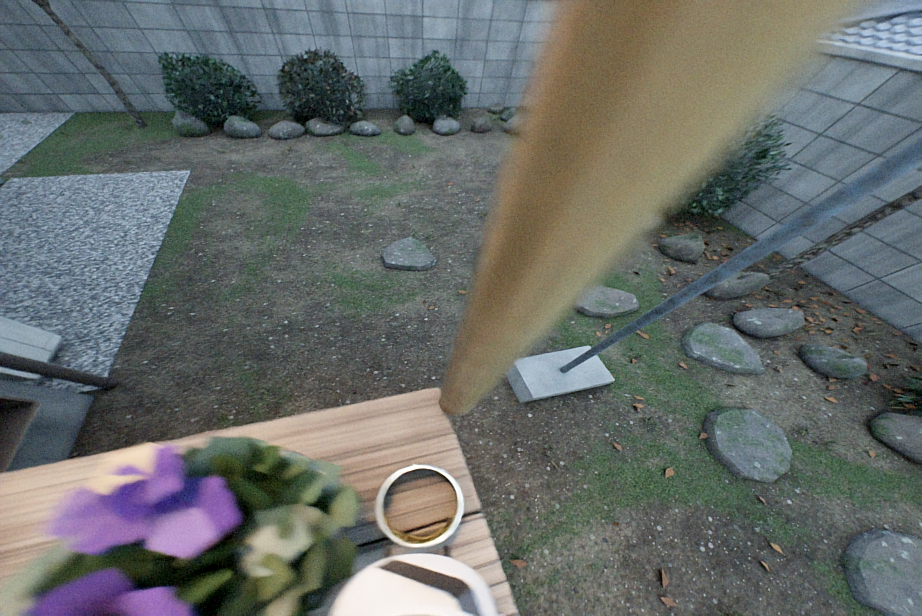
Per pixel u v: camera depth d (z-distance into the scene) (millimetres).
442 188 2702
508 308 88
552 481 1222
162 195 2365
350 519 163
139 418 1284
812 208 511
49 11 2418
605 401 1462
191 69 2894
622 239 59
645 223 57
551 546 1085
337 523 157
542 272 68
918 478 1315
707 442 1354
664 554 1089
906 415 1432
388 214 2385
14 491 249
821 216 505
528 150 51
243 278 1846
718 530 1147
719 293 1927
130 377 1398
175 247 1990
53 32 2752
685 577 1051
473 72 3801
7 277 1737
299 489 160
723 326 1825
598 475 1246
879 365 1703
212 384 1400
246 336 1579
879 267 1906
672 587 1032
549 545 1086
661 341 1722
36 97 3123
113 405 1312
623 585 1028
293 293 1791
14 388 1069
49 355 1352
